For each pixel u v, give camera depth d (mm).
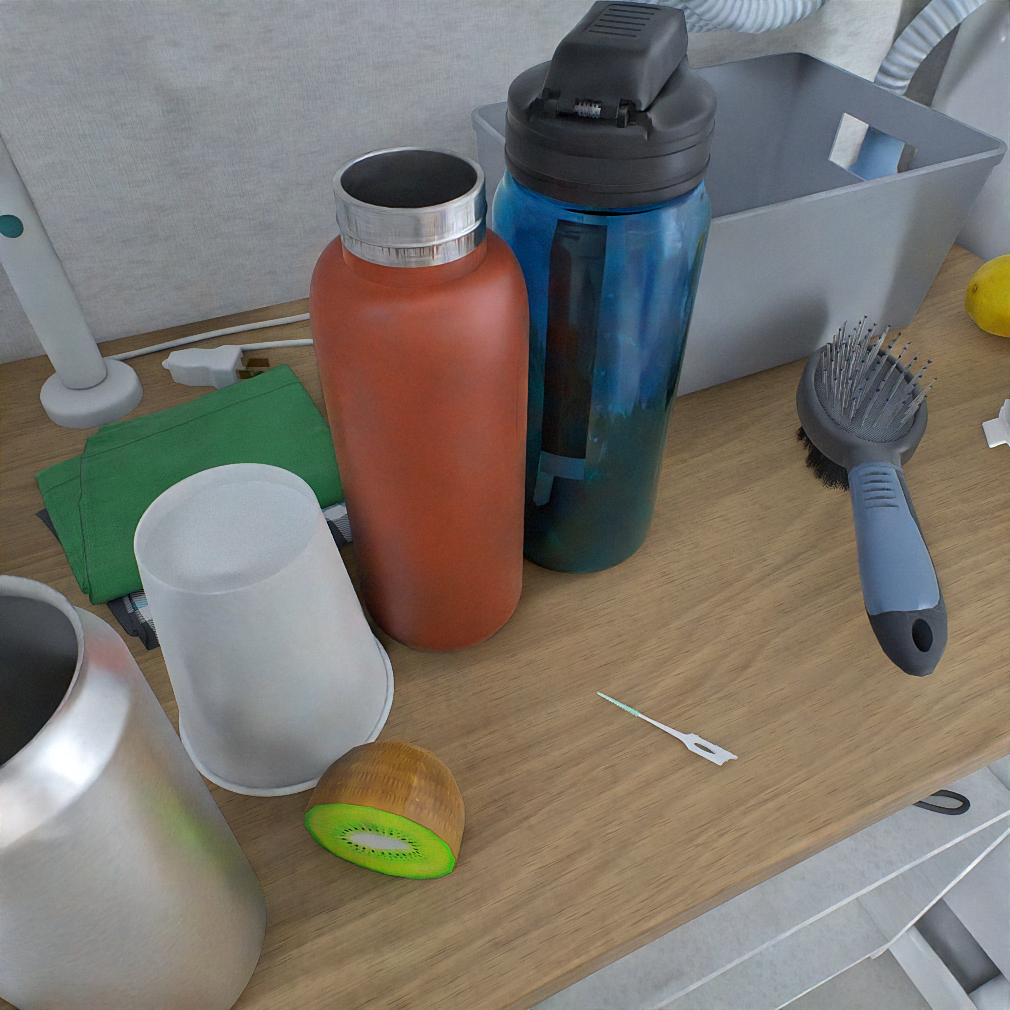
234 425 452
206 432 448
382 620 353
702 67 560
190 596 254
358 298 242
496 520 309
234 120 493
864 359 463
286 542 281
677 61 275
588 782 326
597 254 273
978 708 351
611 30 260
